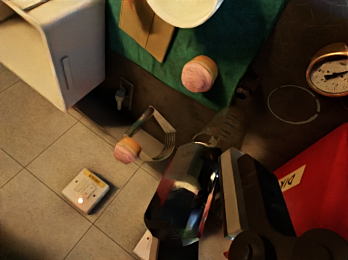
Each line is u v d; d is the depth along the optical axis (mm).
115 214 634
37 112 729
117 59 571
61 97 530
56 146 690
